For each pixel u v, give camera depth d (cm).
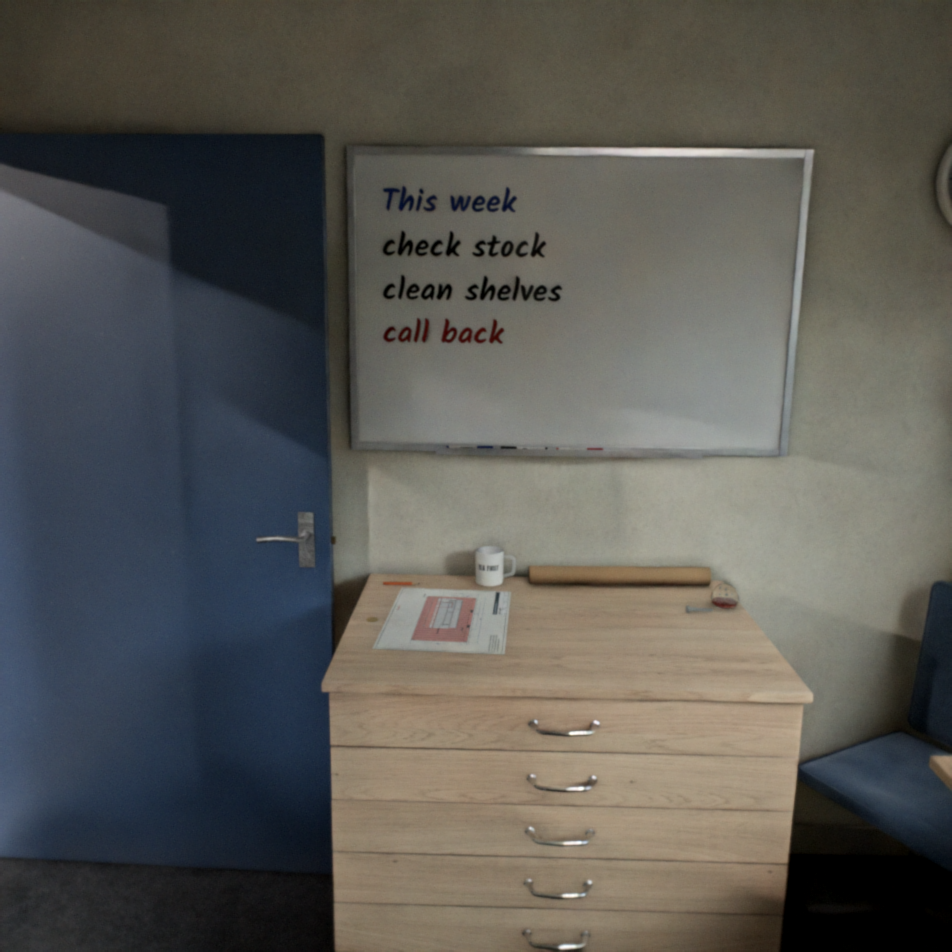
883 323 232.6
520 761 182.5
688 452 235.1
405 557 249.5
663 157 224.6
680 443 239.6
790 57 220.0
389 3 220.0
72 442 229.5
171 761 246.8
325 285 218.3
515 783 183.6
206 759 246.0
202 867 253.2
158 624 238.5
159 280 219.5
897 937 229.6
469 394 238.4
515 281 232.0
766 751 180.5
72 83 225.9
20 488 233.0
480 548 243.3
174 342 222.4
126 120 227.4
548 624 212.0
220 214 215.2
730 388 236.2
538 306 233.1
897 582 247.1
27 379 226.8
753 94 222.0
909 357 234.3
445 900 189.7
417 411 239.7
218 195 214.3
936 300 231.1
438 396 238.7
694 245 228.8
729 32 219.2
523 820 185.3
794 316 231.3
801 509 243.5
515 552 248.3
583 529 246.4
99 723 245.8
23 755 249.3
